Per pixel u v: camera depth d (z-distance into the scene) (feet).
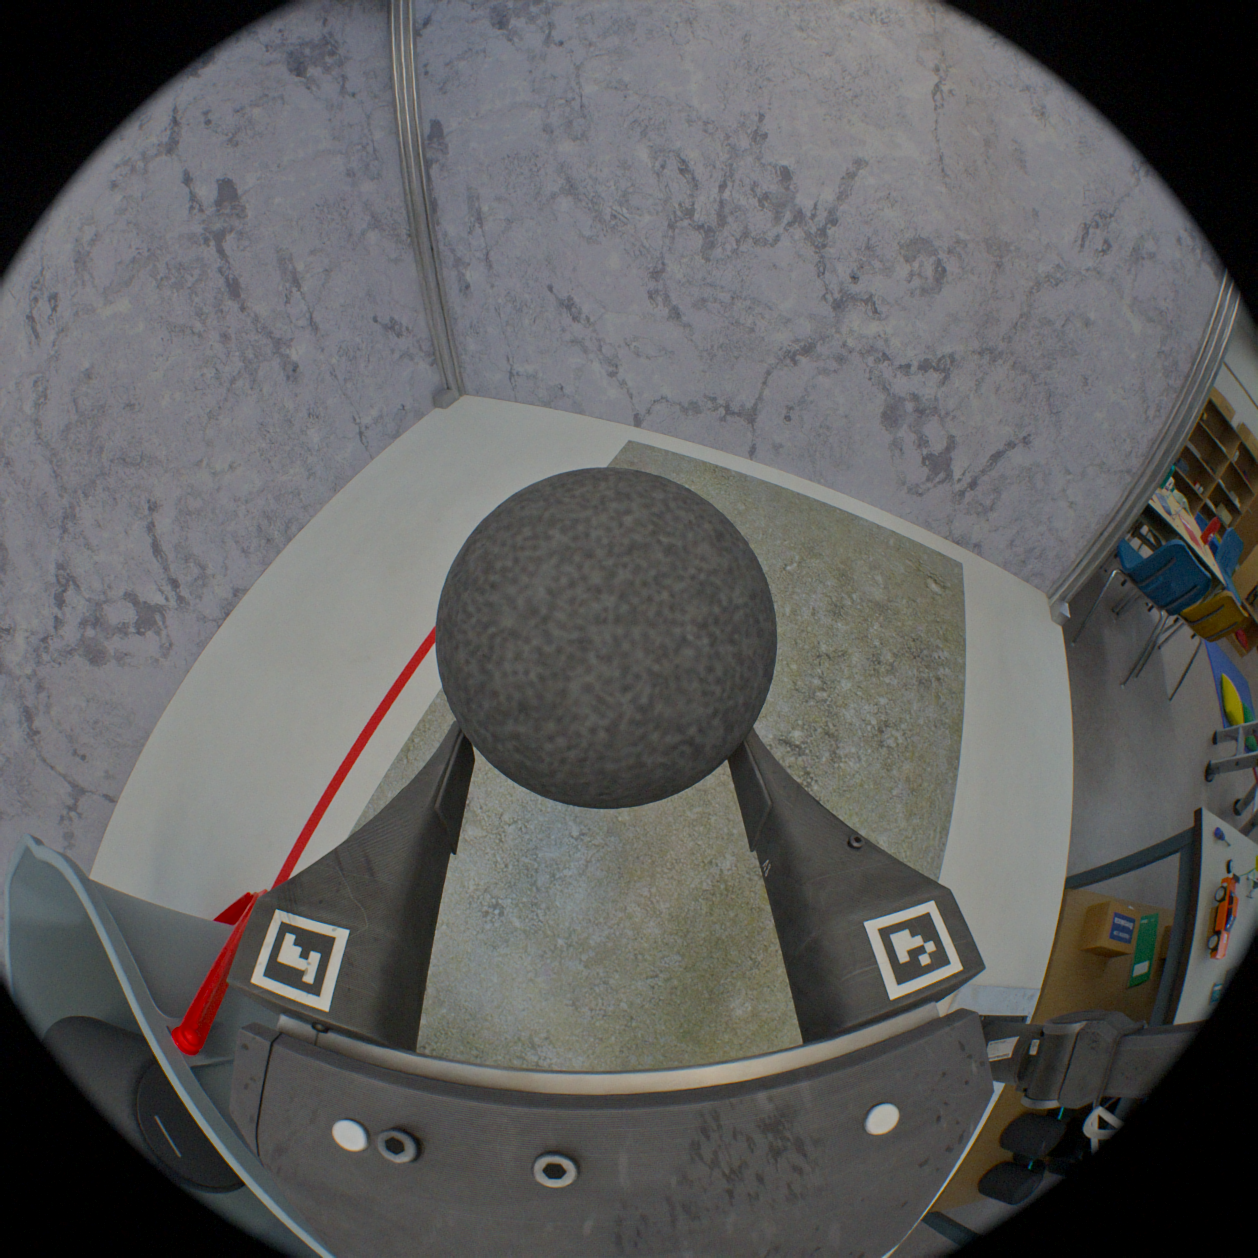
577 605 0.290
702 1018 0.944
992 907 1.013
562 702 0.287
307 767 1.334
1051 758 1.281
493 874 1.181
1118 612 4.990
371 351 1.886
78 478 0.737
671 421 2.210
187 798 1.207
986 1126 1.143
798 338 1.578
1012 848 1.116
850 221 1.067
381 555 1.852
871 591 1.726
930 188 0.785
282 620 1.672
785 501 2.005
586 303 1.838
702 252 1.438
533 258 1.709
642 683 0.290
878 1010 0.171
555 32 0.631
